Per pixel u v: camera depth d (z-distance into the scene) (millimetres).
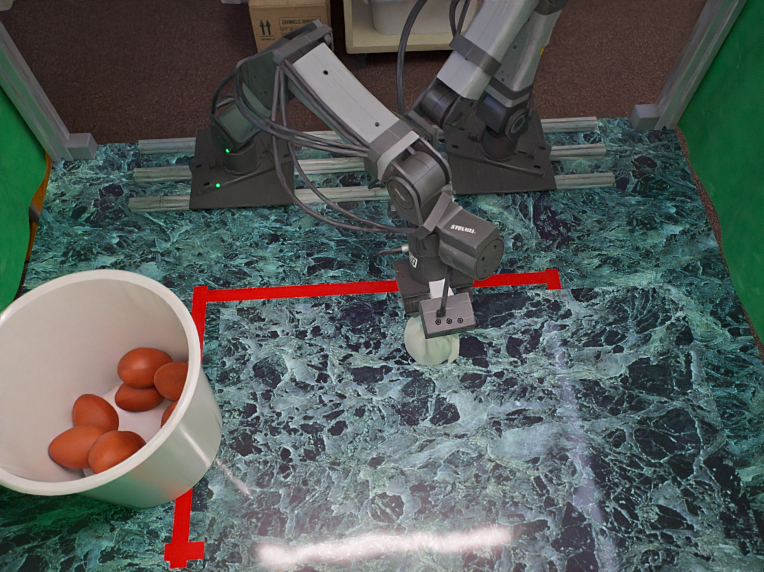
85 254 1150
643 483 945
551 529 915
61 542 916
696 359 1039
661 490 940
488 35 904
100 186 1225
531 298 1096
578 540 908
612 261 1132
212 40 2743
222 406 1009
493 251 798
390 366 1038
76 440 876
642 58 2662
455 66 935
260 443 979
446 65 943
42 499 945
